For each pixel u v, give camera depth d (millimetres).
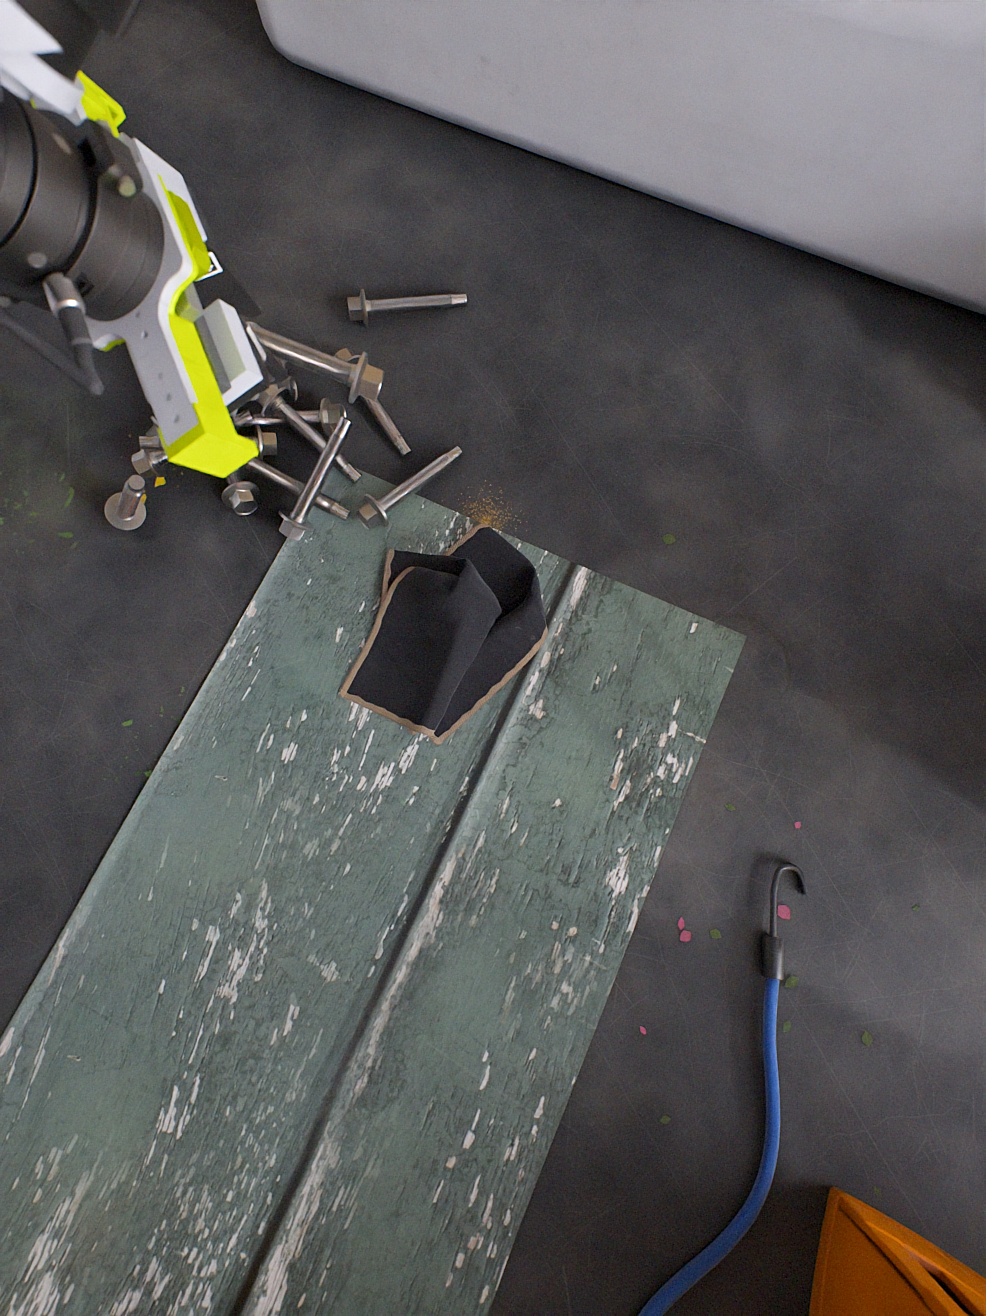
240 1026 496
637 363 618
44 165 272
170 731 547
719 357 618
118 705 552
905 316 625
